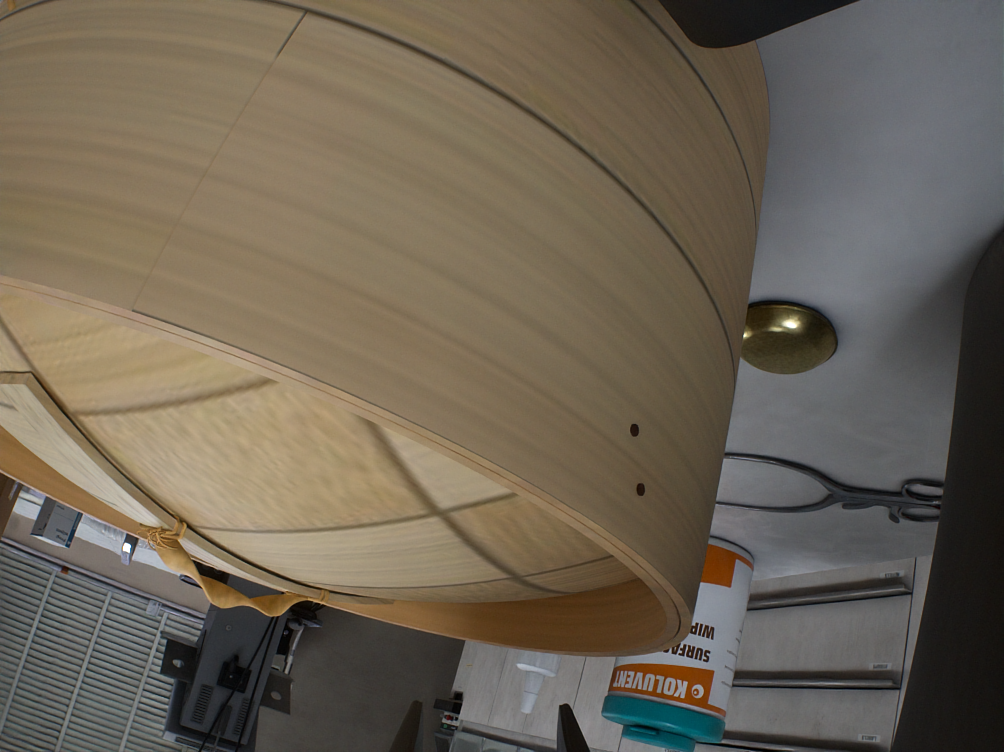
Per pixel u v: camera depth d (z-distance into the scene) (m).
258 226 0.099
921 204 0.229
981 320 0.227
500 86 0.121
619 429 0.129
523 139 0.121
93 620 4.329
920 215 0.233
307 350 0.098
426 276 0.108
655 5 0.149
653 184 0.141
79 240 0.093
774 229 0.264
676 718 0.545
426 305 0.107
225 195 0.099
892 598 1.763
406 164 0.110
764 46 0.193
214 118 0.102
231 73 0.104
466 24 0.120
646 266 0.137
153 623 4.473
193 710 1.914
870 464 0.411
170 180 0.098
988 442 0.203
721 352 0.167
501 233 0.116
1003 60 0.168
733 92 0.174
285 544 0.182
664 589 0.152
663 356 0.140
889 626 1.740
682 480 0.148
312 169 0.104
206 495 0.164
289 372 0.098
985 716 0.164
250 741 2.007
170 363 0.128
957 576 0.201
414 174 0.110
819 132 0.216
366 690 5.060
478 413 0.109
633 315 0.133
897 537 0.496
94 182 0.096
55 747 4.064
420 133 0.112
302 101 0.106
